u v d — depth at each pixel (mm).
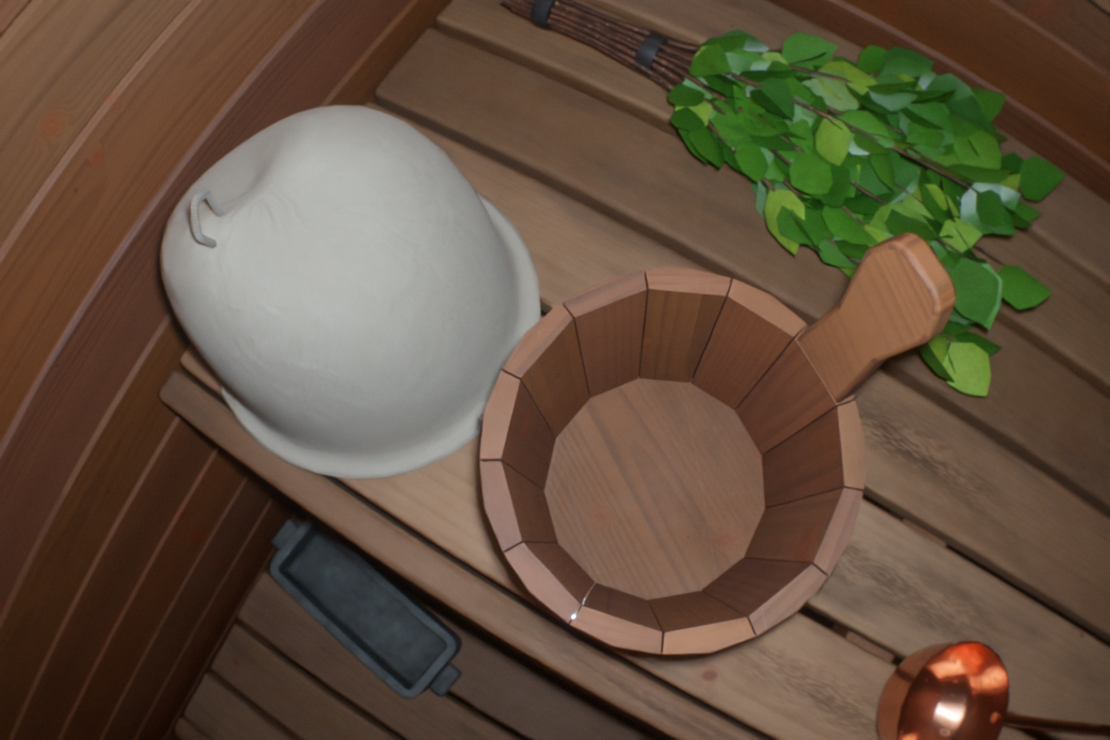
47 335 438
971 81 593
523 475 447
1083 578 486
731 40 549
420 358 434
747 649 494
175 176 487
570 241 580
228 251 355
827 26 648
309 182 363
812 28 629
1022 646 477
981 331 545
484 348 496
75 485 534
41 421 467
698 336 458
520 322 552
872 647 514
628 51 562
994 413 527
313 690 893
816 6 633
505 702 882
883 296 313
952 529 506
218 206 352
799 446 441
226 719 885
